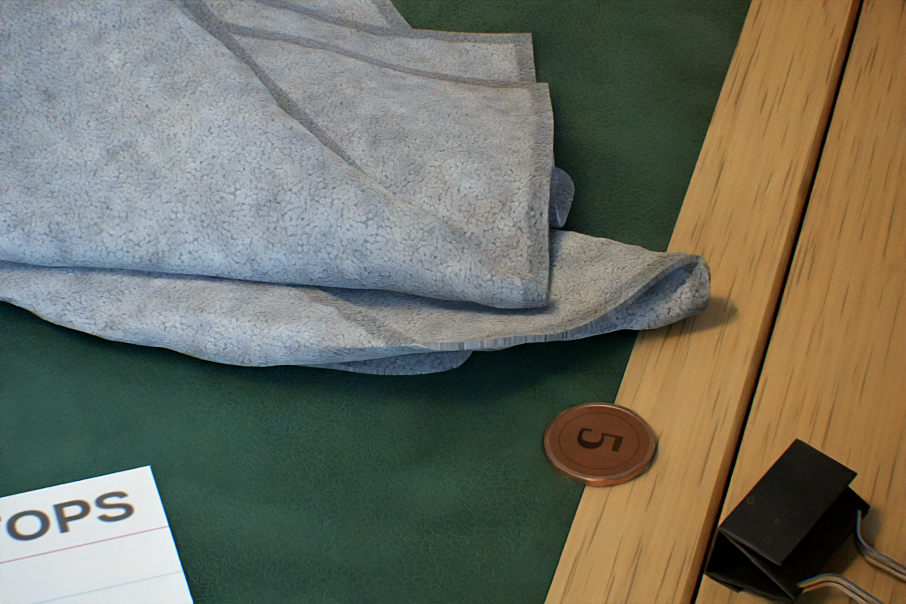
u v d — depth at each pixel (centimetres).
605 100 62.8
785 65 64.0
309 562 50.6
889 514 51.7
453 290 54.9
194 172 55.7
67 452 53.0
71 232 55.5
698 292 55.4
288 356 53.7
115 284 55.7
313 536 51.2
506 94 61.7
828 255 58.1
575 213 59.3
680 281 55.7
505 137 58.7
